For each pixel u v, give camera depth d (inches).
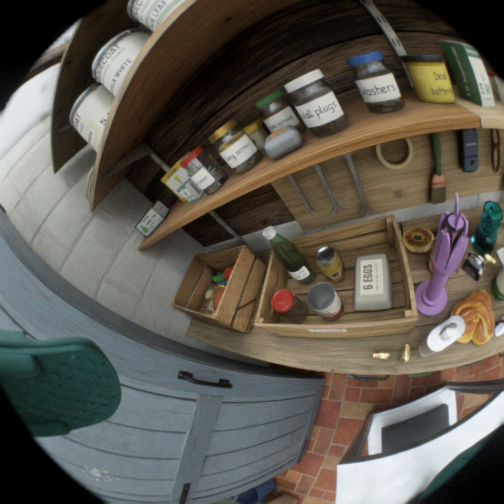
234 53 9.90
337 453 23.96
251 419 18.24
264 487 19.36
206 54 9.08
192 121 17.04
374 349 14.17
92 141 10.73
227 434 14.72
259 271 27.92
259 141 14.70
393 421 20.14
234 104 14.82
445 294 11.65
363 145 7.43
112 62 4.75
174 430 10.46
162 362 12.13
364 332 13.75
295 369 47.96
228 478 11.34
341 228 19.38
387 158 14.51
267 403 21.36
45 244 14.26
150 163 23.48
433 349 7.72
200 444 11.43
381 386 30.99
